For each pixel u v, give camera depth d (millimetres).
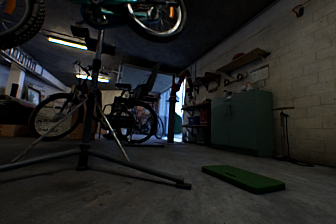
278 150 1874
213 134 2563
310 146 1583
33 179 639
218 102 2536
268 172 1044
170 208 476
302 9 1799
